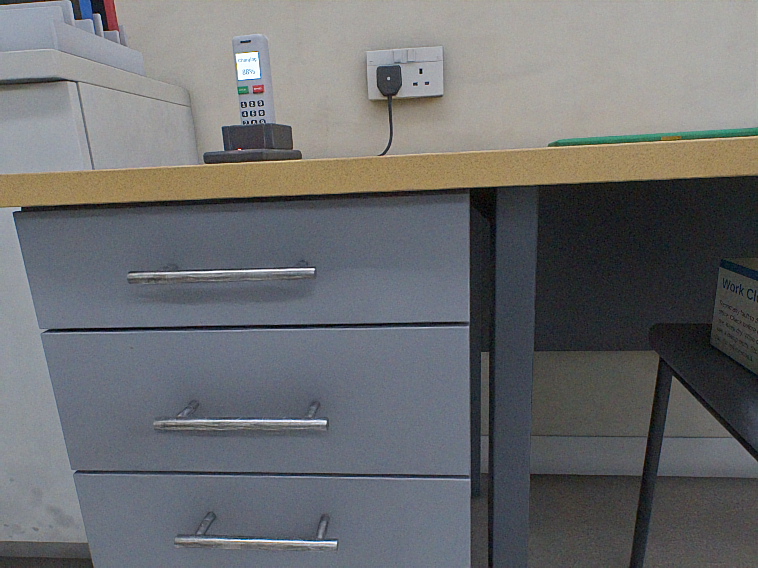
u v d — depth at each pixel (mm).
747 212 901
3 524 872
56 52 648
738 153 381
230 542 490
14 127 691
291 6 952
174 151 942
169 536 548
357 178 411
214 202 462
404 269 448
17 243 735
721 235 915
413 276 449
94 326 491
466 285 446
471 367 1008
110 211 459
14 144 697
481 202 641
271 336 476
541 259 955
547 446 1132
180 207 452
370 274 452
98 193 435
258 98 697
